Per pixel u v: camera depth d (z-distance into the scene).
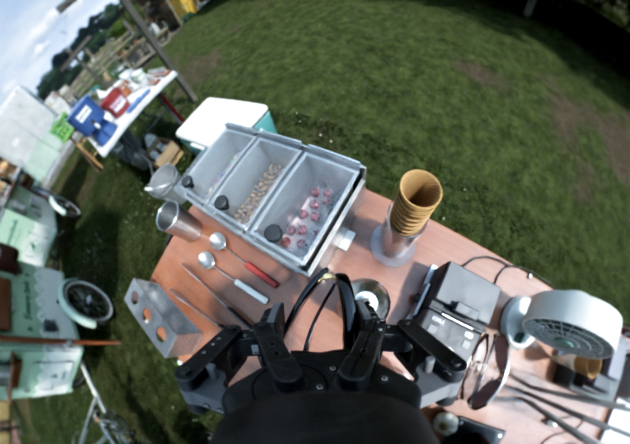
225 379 0.085
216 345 0.102
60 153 3.505
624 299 0.563
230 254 0.463
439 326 0.275
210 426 0.928
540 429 0.183
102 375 1.148
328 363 0.092
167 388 1.054
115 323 1.306
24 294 0.676
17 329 0.490
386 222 0.424
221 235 0.476
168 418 0.966
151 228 1.547
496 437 0.210
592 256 0.773
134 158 1.783
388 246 0.407
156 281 0.479
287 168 0.385
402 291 0.373
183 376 0.073
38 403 1.084
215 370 0.084
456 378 0.069
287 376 0.073
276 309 0.156
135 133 2.295
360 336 0.105
